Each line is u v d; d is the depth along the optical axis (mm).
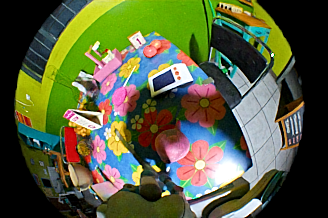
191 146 198
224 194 133
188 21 466
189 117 221
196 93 232
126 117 292
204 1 262
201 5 308
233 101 425
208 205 134
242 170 122
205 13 383
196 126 208
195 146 195
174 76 238
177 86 235
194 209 144
